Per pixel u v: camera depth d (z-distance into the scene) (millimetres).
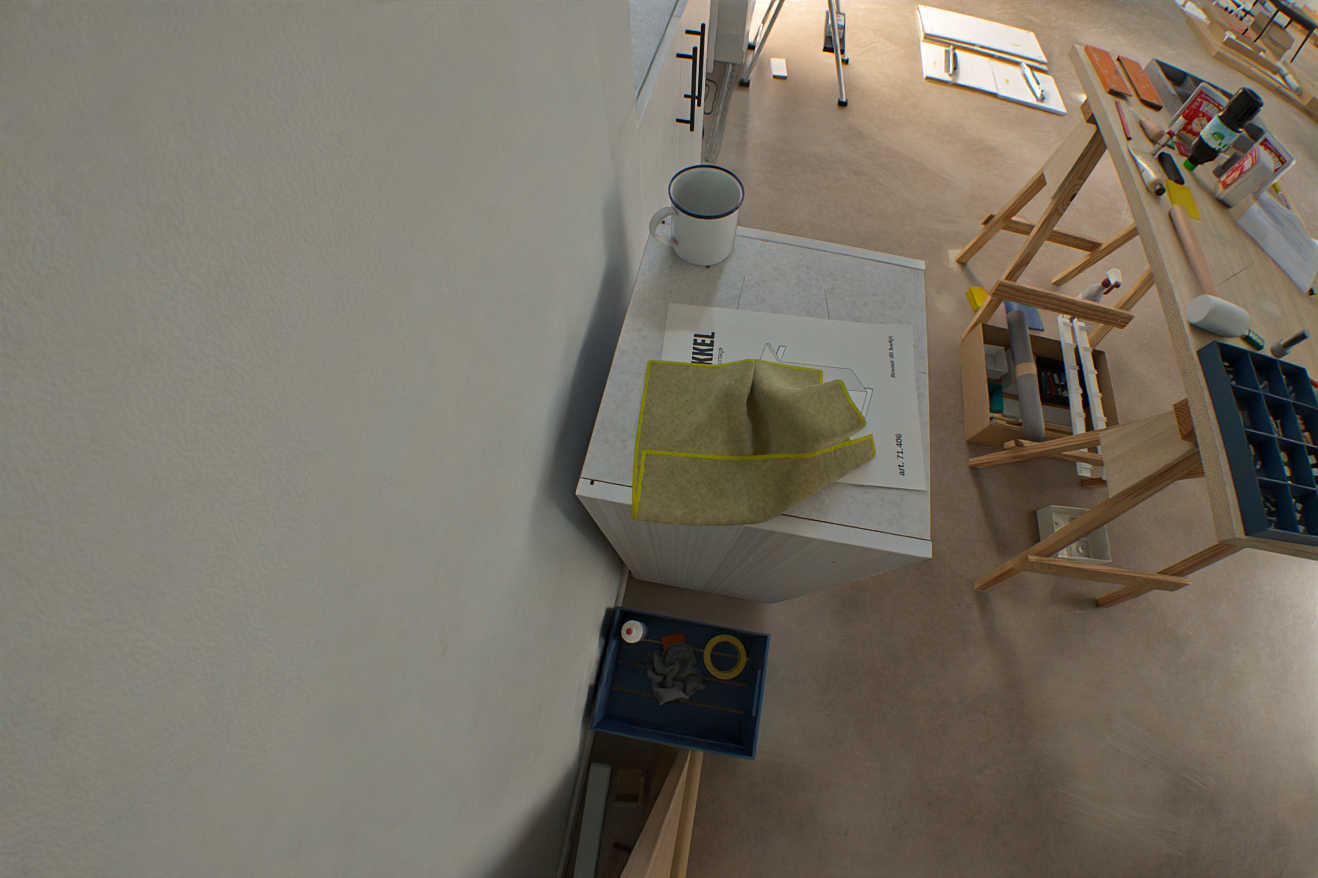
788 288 564
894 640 1247
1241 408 641
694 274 566
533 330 391
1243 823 1062
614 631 1046
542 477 481
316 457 187
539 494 481
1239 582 1331
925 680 1212
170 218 112
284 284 156
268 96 131
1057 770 1134
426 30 192
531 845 691
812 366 523
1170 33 2835
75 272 90
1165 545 1369
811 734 1158
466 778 400
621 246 625
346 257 182
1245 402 645
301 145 149
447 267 254
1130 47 2610
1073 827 1082
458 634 347
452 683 348
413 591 277
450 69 216
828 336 538
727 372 504
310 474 185
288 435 171
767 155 1917
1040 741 1160
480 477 343
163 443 123
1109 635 1265
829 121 2025
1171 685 1214
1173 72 996
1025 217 1866
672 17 776
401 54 182
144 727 122
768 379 483
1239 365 659
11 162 64
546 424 465
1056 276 1709
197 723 142
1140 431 818
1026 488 1421
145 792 120
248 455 154
